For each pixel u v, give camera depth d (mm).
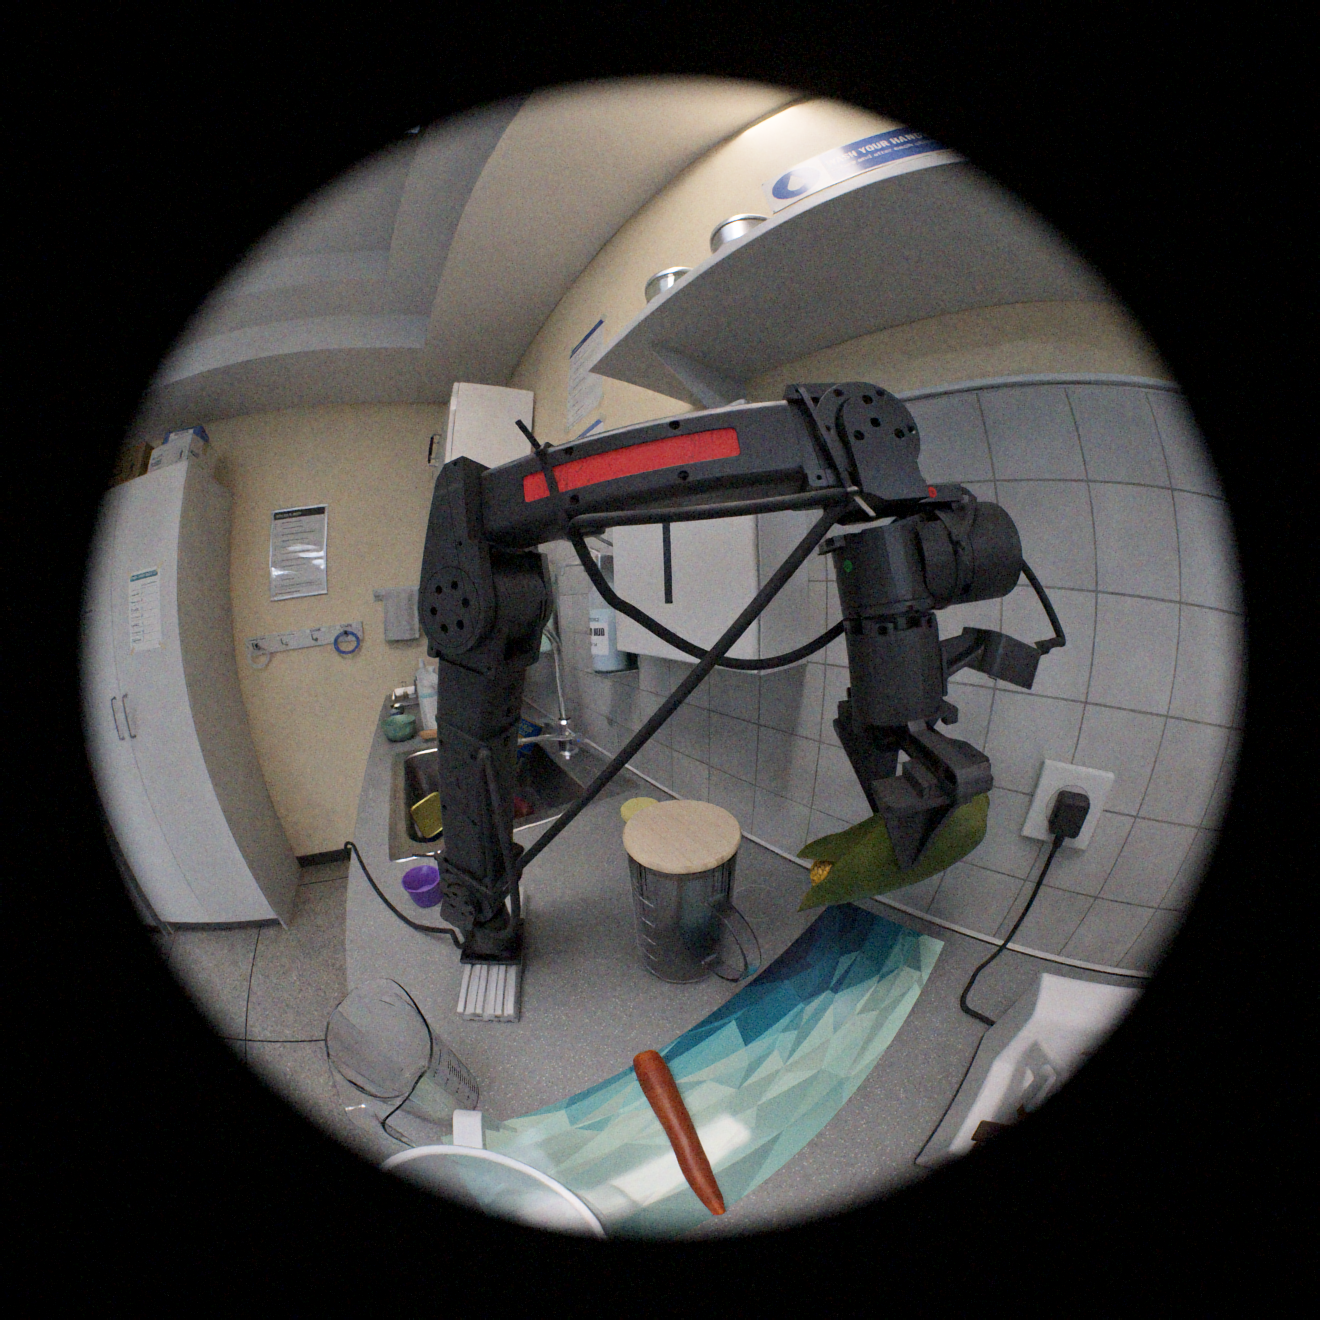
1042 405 160
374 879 379
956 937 259
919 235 111
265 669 1080
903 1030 173
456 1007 221
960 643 175
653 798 684
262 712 1072
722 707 562
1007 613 242
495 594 196
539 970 293
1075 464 154
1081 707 185
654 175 372
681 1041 212
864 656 179
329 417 1079
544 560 257
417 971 251
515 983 256
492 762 215
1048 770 206
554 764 860
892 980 235
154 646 416
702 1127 120
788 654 219
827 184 191
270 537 1014
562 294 866
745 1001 252
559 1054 192
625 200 463
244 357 433
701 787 626
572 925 367
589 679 920
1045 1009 71
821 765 431
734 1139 105
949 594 159
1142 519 109
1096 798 160
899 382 276
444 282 648
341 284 508
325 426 1080
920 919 307
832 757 418
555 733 1039
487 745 215
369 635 1437
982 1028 132
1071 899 162
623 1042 212
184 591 530
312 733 1261
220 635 815
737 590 369
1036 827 210
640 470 176
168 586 448
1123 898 106
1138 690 133
